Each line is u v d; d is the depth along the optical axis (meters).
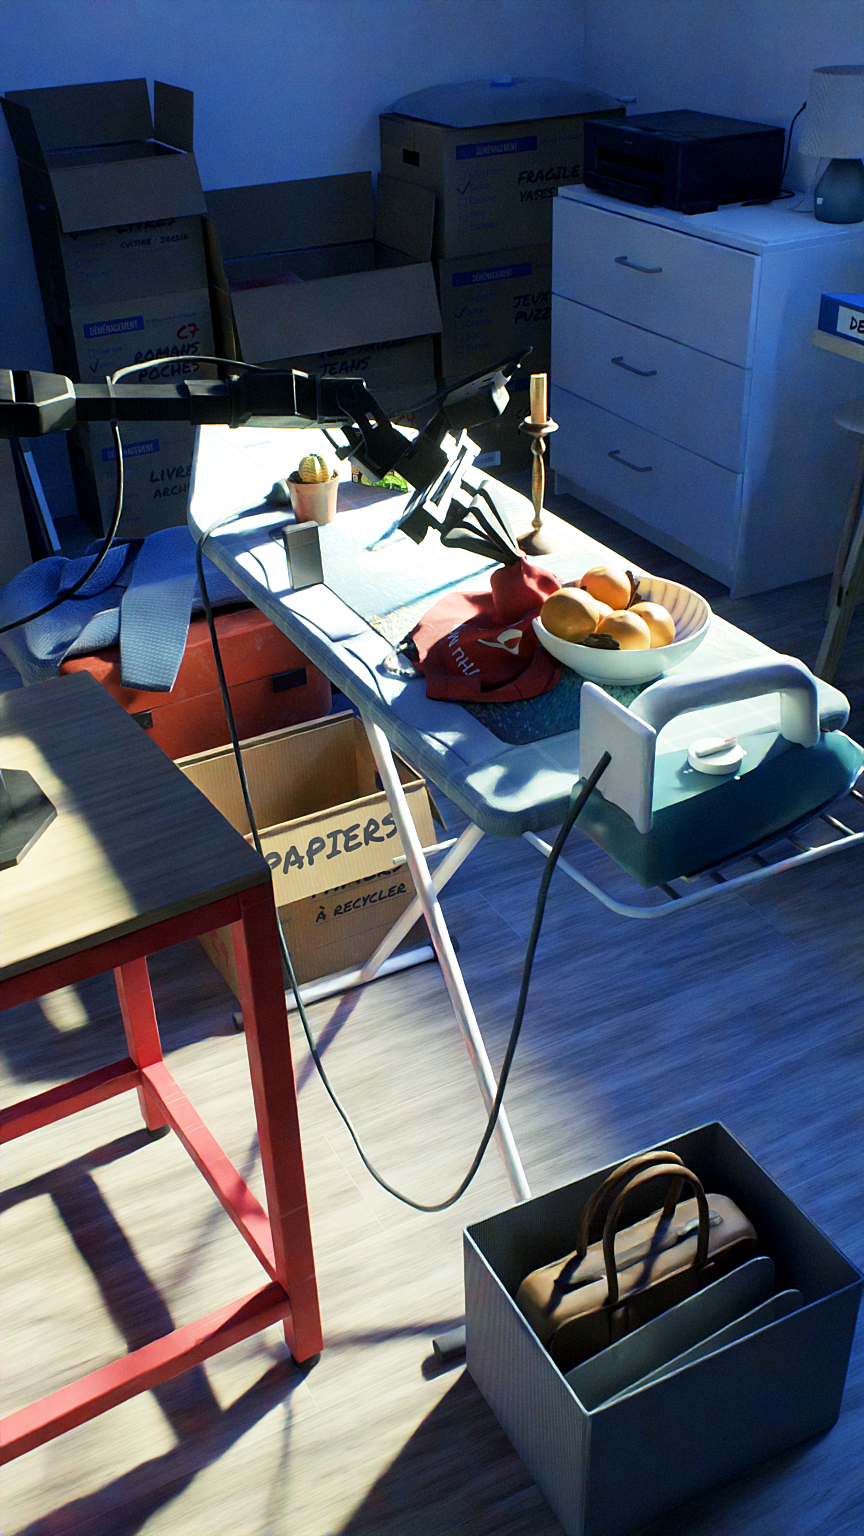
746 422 3.214
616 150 3.471
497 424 4.095
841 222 3.167
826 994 2.250
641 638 1.296
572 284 3.656
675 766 1.145
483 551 1.349
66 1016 2.262
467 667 1.357
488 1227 1.605
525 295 3.948
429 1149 2.005
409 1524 1.554
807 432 3.308
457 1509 1.567
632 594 1.367
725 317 3.160
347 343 3.707
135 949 1.308
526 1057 2.153
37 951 1.252
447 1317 1.773
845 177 3.126
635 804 1.076
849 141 3.038
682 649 1.295
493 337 3.964
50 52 3.482
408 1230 1.888
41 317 3.753
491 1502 1.572
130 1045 1.962
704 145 3.289
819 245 3.083
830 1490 1.572
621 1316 1.544
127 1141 2.035
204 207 3.475
